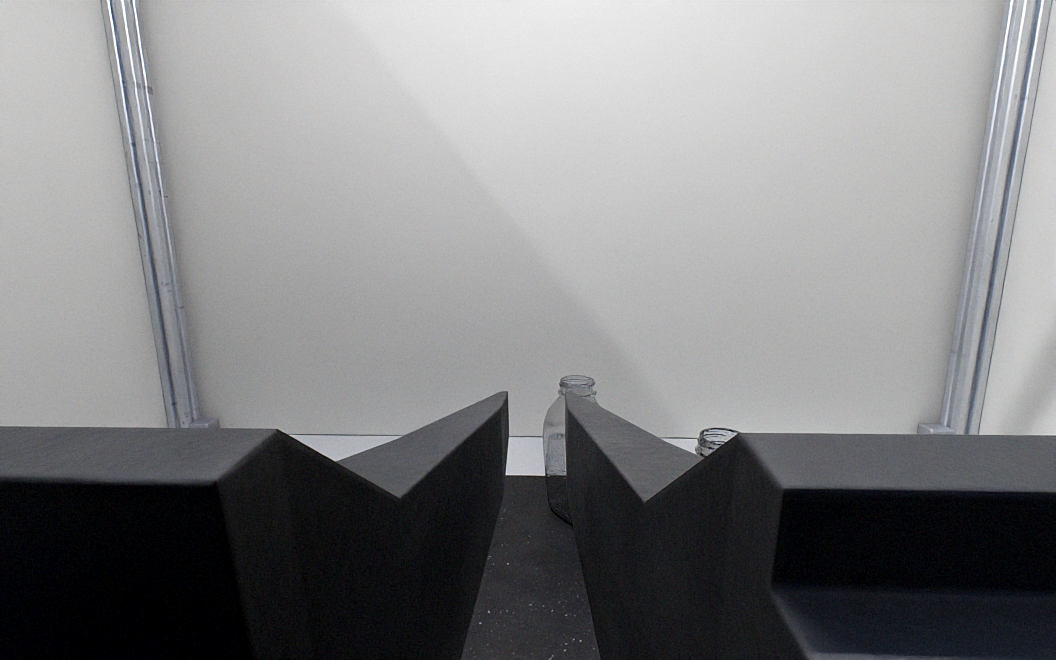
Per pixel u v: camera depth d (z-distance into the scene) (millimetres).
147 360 697
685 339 695
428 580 58
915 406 695
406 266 697
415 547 54
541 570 443
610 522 62
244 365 740
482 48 638
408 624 53
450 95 651
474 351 716
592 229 673
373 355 725
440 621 63
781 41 617
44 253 555
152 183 669
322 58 651
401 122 661
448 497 64
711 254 671
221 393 751
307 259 704
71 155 587
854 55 615
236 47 654
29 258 539
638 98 639
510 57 638
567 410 90
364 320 716
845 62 617
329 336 724
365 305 712
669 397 712
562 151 656
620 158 654
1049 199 571
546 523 514
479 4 628
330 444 719
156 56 662
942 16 602
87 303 607
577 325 700
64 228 578
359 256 699
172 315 704
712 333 691
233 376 744
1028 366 597
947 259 655
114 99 645
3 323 513
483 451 80
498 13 629
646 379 709
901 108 624
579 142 653
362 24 640
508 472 627
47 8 560
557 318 699
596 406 90
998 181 606
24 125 535
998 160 603
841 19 608
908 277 662
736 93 631
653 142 648
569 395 100
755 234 663
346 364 730
